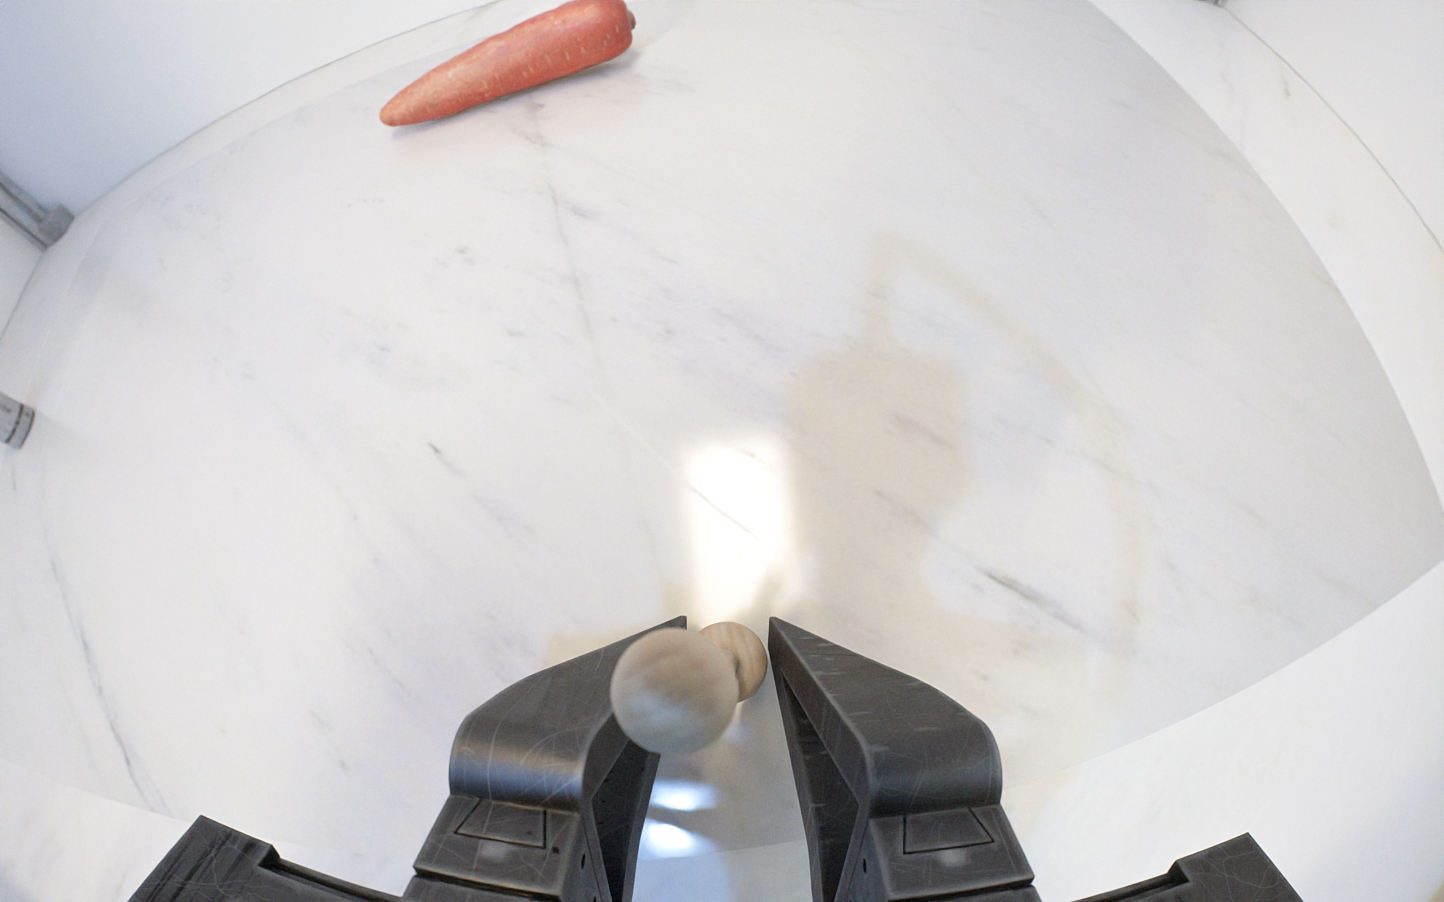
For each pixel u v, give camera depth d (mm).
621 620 152
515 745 62
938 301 187
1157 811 117
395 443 179
